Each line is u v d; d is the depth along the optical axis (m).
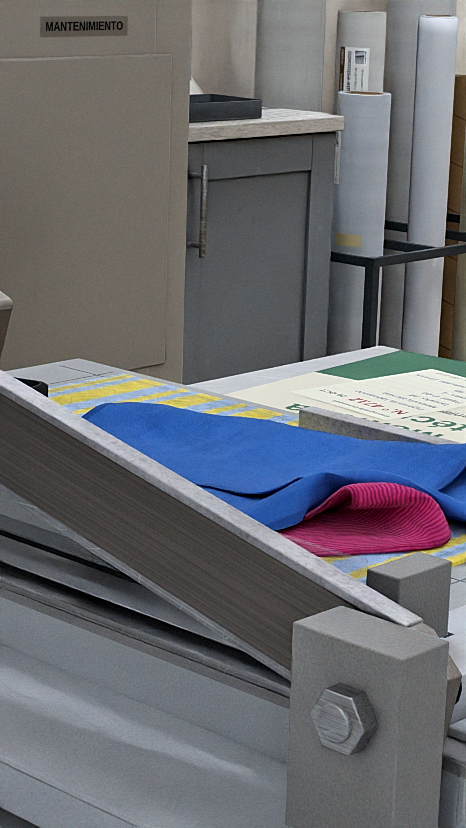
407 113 4.317
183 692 0.760
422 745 0.643
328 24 4.340
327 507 0.895
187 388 1.190
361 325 3.982
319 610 0.685
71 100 1.953
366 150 3.892
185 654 0.756
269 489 0.950
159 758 0.726
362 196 3.915
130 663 0.779
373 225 3.937
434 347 4.176
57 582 0.827
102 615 0.789
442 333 4.641
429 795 0.652
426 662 0.635
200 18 4.040
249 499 0.925
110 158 2.008
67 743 0.736
